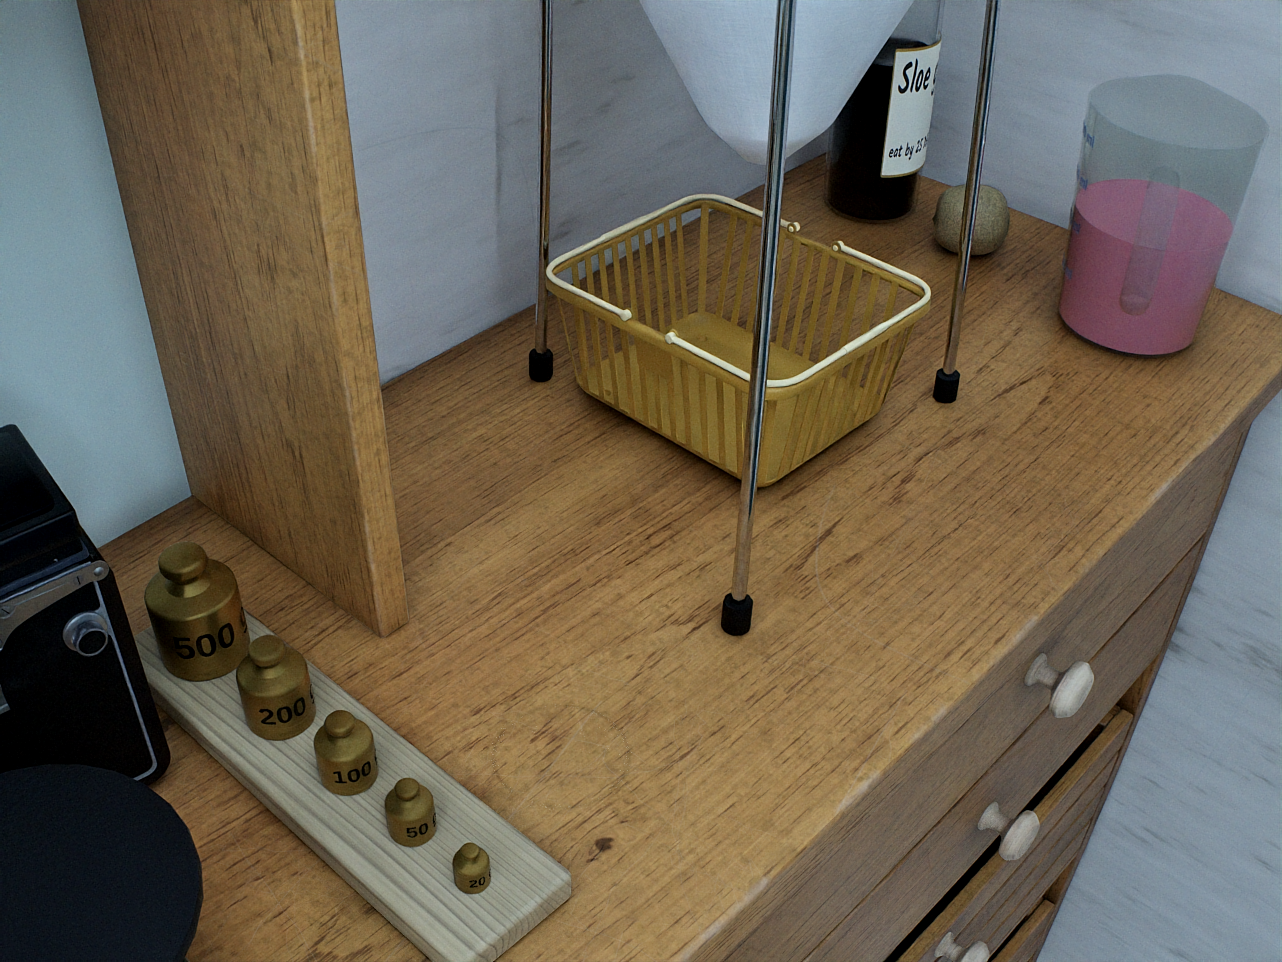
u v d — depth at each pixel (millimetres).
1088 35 817
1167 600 917
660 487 703
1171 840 1105
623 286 858
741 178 945
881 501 684
